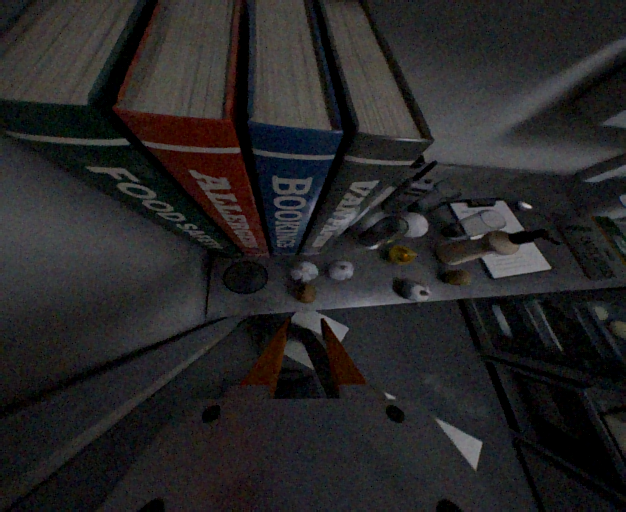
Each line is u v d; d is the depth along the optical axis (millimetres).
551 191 586
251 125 83
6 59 78
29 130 78
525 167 467
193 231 205
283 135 88
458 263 412
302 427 58
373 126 100
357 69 120
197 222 183
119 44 88
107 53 89
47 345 106
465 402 1137
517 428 1127
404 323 1263
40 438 93
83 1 102
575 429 963
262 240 260
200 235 220
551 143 389
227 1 127
